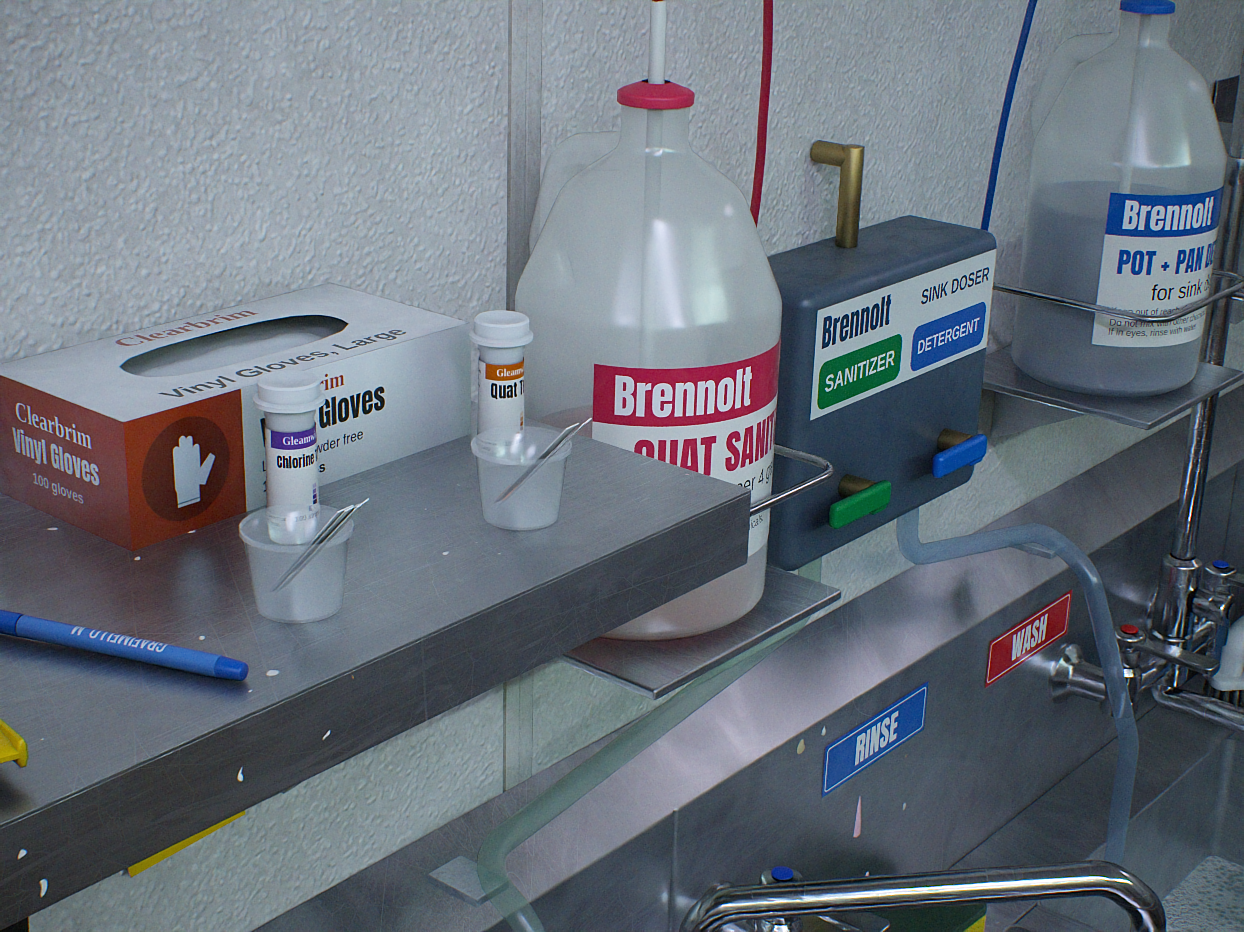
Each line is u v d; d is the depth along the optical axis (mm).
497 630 777
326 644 732
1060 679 1763
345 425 888
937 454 1354
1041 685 1754
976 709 1658
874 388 1311
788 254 1312
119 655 712
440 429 939
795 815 1453
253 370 857
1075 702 1828
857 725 1494
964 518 1663
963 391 1414
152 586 777
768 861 1439
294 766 705
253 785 691
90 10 859
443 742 1186
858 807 1530
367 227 1025
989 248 1390
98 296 902
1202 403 1723
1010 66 1523
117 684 697
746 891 1250
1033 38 1541
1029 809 1796
